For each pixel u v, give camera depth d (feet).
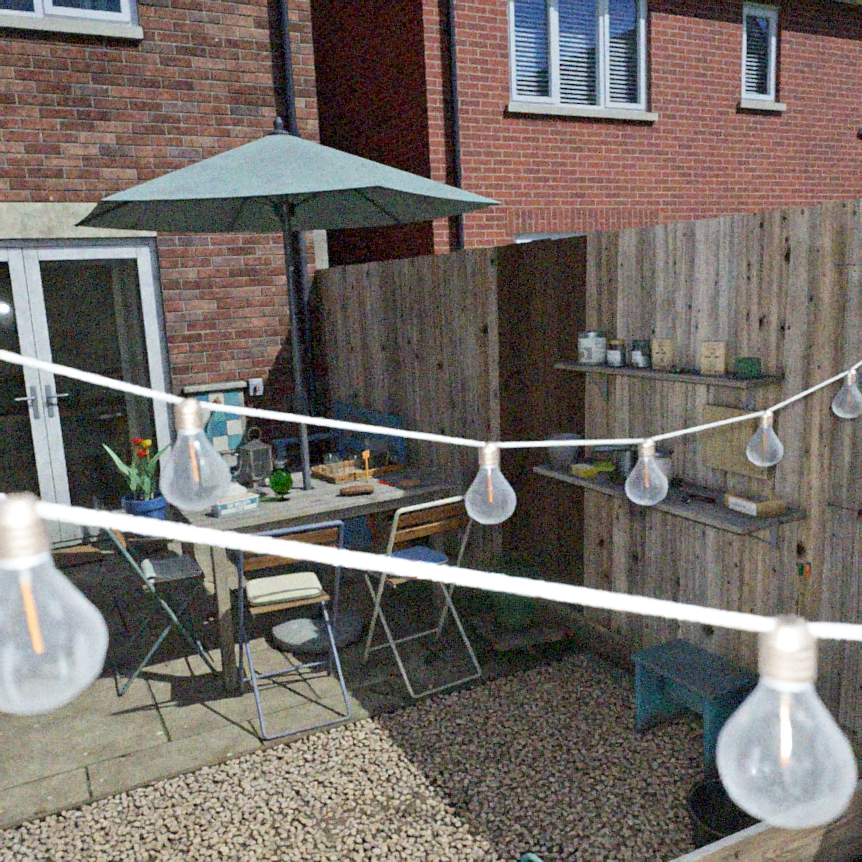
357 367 18.781
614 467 10.554
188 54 18.336
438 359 15.216
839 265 7.610
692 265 9.398
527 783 8.937
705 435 9.405
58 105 17.285
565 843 7.953
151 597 15.182
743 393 8.950
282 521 11.481
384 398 17.672
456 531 15.483
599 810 8.417
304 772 9.350
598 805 8.532
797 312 8.206
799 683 1.202
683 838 7.964
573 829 8.207
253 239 19.560
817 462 8.226
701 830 6.944
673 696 9.712
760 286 8.597
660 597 10.602
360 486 12.120
